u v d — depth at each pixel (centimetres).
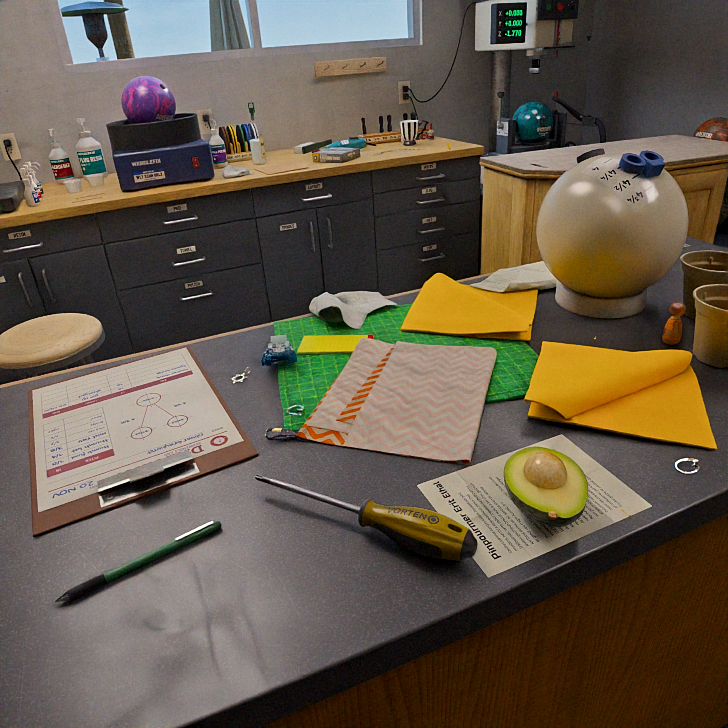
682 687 89.3
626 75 324.4
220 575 47.6
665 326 76.9
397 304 95.4
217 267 244.0
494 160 221.2
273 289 258.5
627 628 70.6
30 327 181.8
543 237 84.5
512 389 69.3
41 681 39.8
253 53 275.5
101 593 46.6
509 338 80.5
